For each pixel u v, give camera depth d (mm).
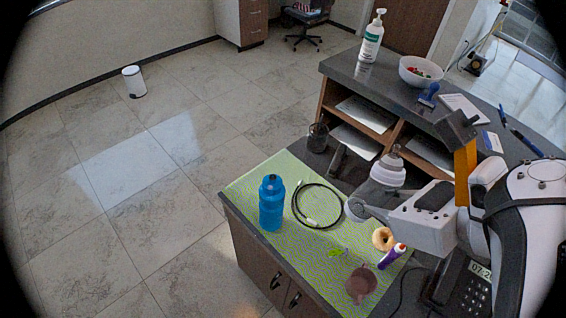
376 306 675
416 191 450
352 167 1008
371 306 674
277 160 1003
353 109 1016
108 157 1974
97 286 1338
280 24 3976
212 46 3331
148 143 2103
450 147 301
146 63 2954
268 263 901
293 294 876
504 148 667
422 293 692
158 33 2856
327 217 851
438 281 666
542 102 3131
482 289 666
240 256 1224
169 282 1402
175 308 1314
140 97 2508
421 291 705
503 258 142
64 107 2359
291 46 3462
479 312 634
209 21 3234
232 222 979
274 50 3350
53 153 1958
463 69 3466
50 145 2014
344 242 796
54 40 2110
